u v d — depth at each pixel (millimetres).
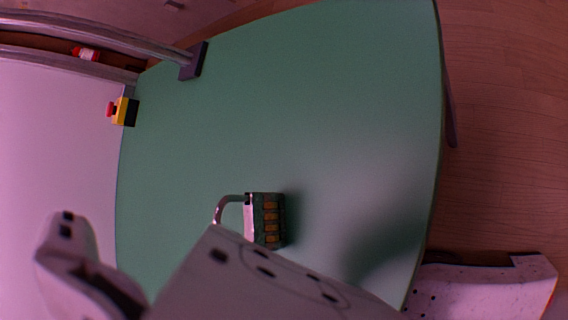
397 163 177
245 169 279
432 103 163
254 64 294
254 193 210
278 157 251
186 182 357
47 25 174
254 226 203
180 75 398
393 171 178
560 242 300
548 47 379
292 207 233
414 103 173
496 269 379
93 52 2116
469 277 383
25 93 358
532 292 199
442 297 374
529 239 448
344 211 200
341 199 203
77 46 2023
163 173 413
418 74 172
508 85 576
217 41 360
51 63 397
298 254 221
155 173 438
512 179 552
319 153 222
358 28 210
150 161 461
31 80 368
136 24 1849
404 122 177
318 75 233
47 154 452
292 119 246
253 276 55
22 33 1162
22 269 303
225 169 301
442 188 731
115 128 626
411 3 176
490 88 632
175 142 396
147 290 445
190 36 2075
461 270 435
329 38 230
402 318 67
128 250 534
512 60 552
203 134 342
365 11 207
